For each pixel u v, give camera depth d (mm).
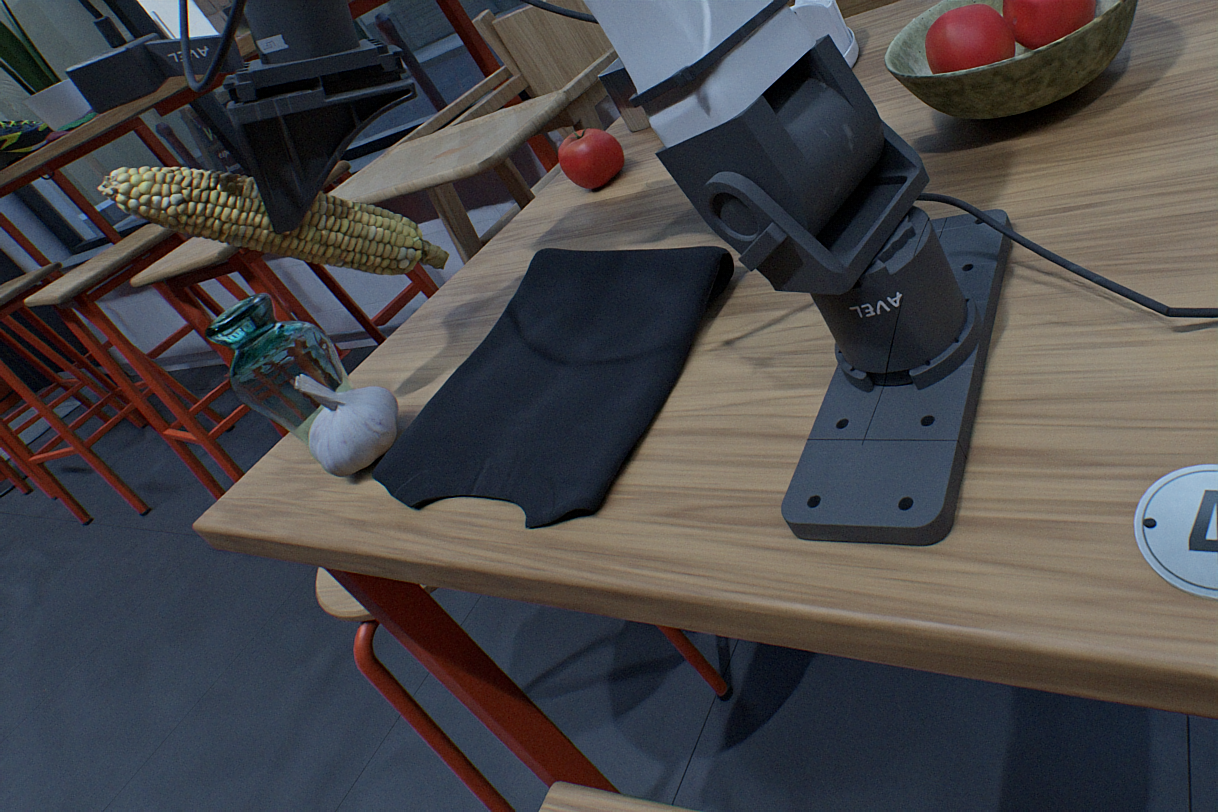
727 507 355
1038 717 919
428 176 1050
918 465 314
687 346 468
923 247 337
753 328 468
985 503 299
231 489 589
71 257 3626
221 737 1478
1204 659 225
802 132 323
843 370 370
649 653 1225
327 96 495
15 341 3102
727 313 494
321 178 505
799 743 1011
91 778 1539
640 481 396
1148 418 300
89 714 1715
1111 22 474
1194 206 389
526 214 837
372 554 447
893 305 335
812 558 312
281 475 573
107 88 417
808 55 339
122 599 2075
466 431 477
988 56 522
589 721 1170
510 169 1274
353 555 460
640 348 475
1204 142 429
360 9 1544
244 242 502
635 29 318
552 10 429
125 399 2749
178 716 1582
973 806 873
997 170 498
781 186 312
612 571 353
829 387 376
